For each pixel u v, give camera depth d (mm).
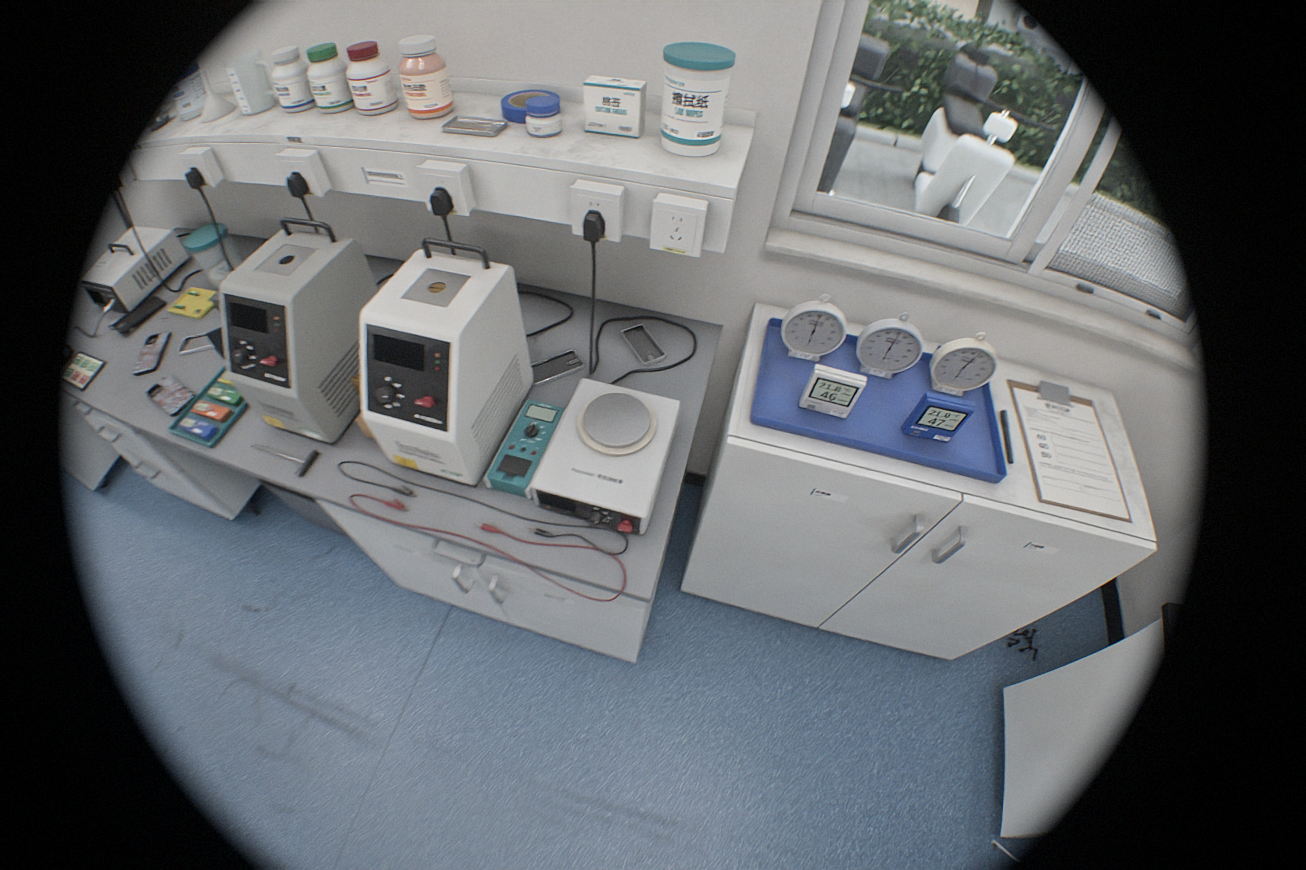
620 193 783
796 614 1516
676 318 1304
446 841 1229
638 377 1175
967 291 996
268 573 1656
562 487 889
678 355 1223
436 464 932
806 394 964
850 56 823
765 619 1632
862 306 1138
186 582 1611
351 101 935
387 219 1324
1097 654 1070
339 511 1123
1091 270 985
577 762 1369
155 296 1319
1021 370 1095
